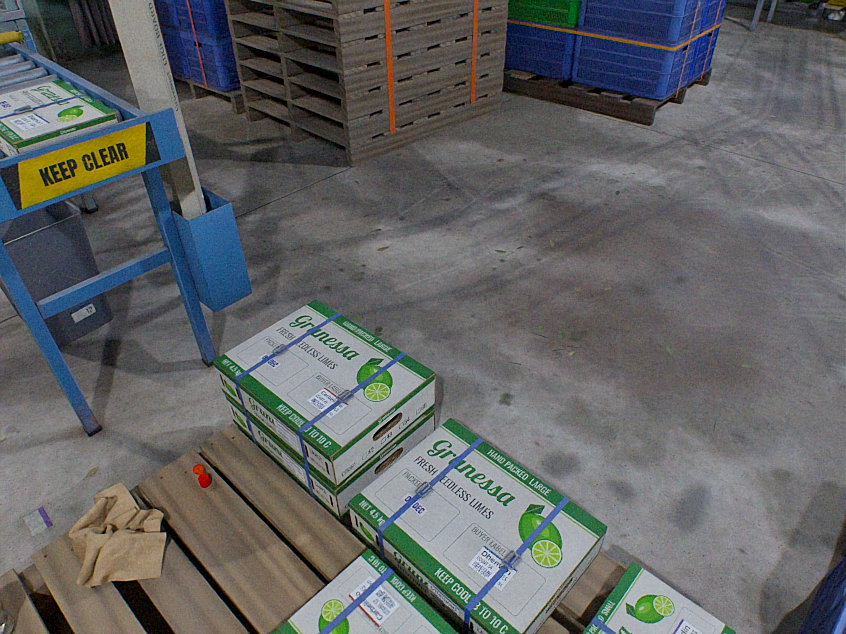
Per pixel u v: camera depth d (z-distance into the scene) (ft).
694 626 3.284
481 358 6.110
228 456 4.582
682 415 5.456
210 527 4.098
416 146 10.422
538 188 9.089
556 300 6.861
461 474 3.977
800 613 4.005
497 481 3.928
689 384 5.767
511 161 9.875
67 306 4.702
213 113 11.948
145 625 4.022
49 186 3.664
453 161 9.904
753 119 11.328
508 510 3.754
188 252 5.213
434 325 6.539
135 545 3.790
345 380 4.165
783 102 12.098
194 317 5.662
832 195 8.837
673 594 3.433
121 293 7.102
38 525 4.629
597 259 7.522
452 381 5.855
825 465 4.976
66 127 3.638
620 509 4.695
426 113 10.445
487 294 6.972
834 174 9.409
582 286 7.070
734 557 4.348
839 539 4.432
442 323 6.564
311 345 4.462
